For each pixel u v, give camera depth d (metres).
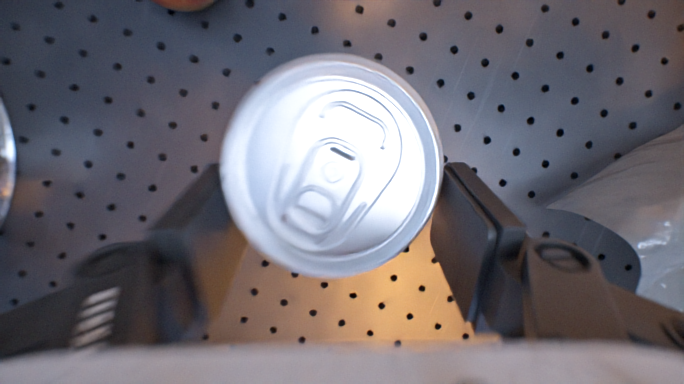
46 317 0.055
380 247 0.086
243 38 0.235
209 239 0.079
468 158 0.249
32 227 0.250
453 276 0.089
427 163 0.082
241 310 0.262
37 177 0.246
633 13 0.237
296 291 0.261
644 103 0.246
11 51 0.234
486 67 0.240
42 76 0.241
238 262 0.101
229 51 0.236
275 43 0.236
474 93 0.243
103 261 0.063
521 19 0.236
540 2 0.235
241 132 0.080
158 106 0.240
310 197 0.082
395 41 0.237
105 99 0.241
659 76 0.243
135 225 0.252
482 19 0.236
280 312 0.263
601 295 0.052
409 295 0.262
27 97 0.238
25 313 0.056
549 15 0.236
